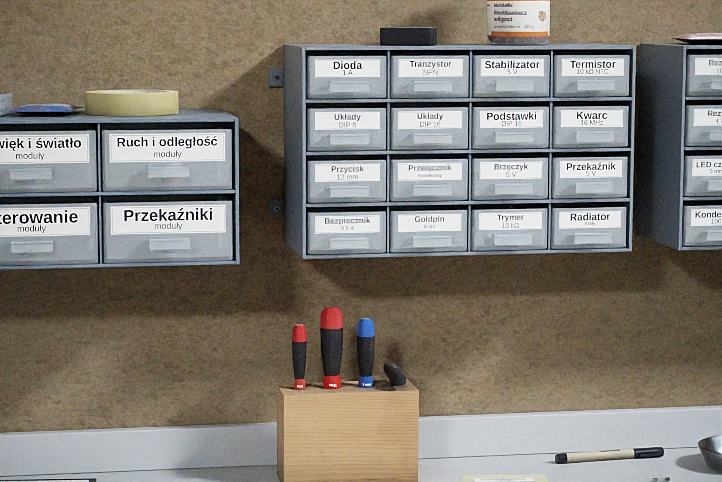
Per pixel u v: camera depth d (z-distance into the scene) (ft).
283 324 7.246
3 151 6.374
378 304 7.303
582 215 6.871
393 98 6.718
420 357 7.361
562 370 7.472
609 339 7.490
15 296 7.050
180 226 6.514
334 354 6.920
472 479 7.033
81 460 7.115
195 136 6.483
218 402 7.240
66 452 7.101
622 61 6.822
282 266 7.216
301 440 6.871
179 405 7.215
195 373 7.210
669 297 7.512
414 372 7.364
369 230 6.736
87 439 7.109
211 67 7.069
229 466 7.222
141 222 6.489
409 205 6.754
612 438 7.484
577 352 7.473
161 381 7.190
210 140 6.494
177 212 6.506
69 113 6.770
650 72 7.228
